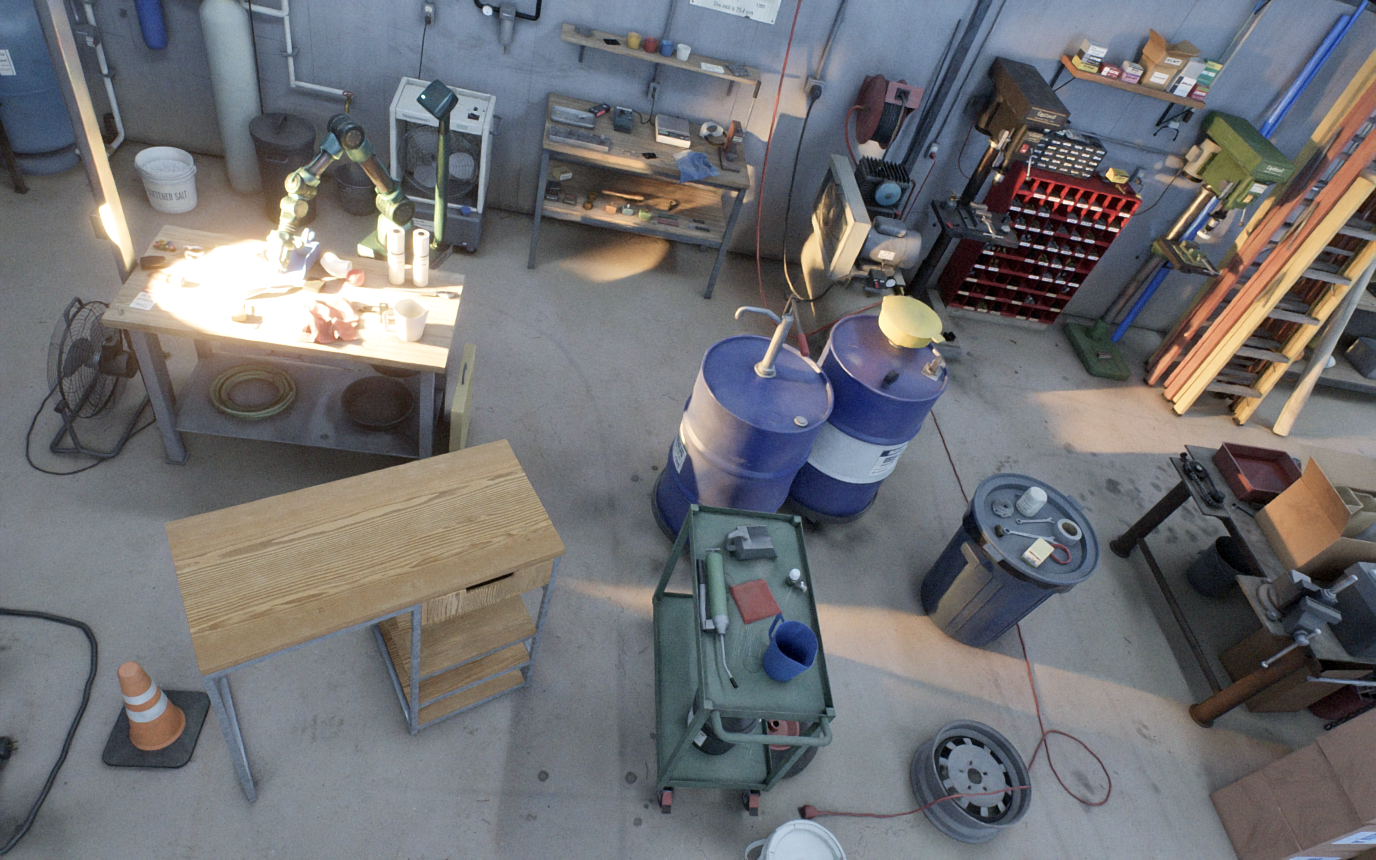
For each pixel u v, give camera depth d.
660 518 3.880
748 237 5.742
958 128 5.221
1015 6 4.686
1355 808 3.156
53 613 3.054
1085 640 4.229
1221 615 4.604
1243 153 4.912
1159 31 4.835
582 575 3.737
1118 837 3.528
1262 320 5.862
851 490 4.040
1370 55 4.816
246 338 3.057
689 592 3.820
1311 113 5.276
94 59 4.630
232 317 3.082
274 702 3.039
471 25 4.604
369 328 3.250
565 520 3.918
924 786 3.400
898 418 3.671
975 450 5.036
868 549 4.276
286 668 3.132
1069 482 5.056
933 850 3.287
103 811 2.681
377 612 2.339
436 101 3.235
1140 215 5.782
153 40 4.443
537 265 5.181
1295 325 5.659
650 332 5.016
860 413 3.681
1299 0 4.747
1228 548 4.693
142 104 4.831
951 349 5.576
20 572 3.124
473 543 2.566
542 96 4.924
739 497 3.544
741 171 4.840
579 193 5.015
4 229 4.267
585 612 3.614
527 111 4.987
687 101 4.995
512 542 2.605
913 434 3.853
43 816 2.632
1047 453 5.195
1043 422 5.405
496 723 3.191
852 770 3.429
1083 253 5.655
